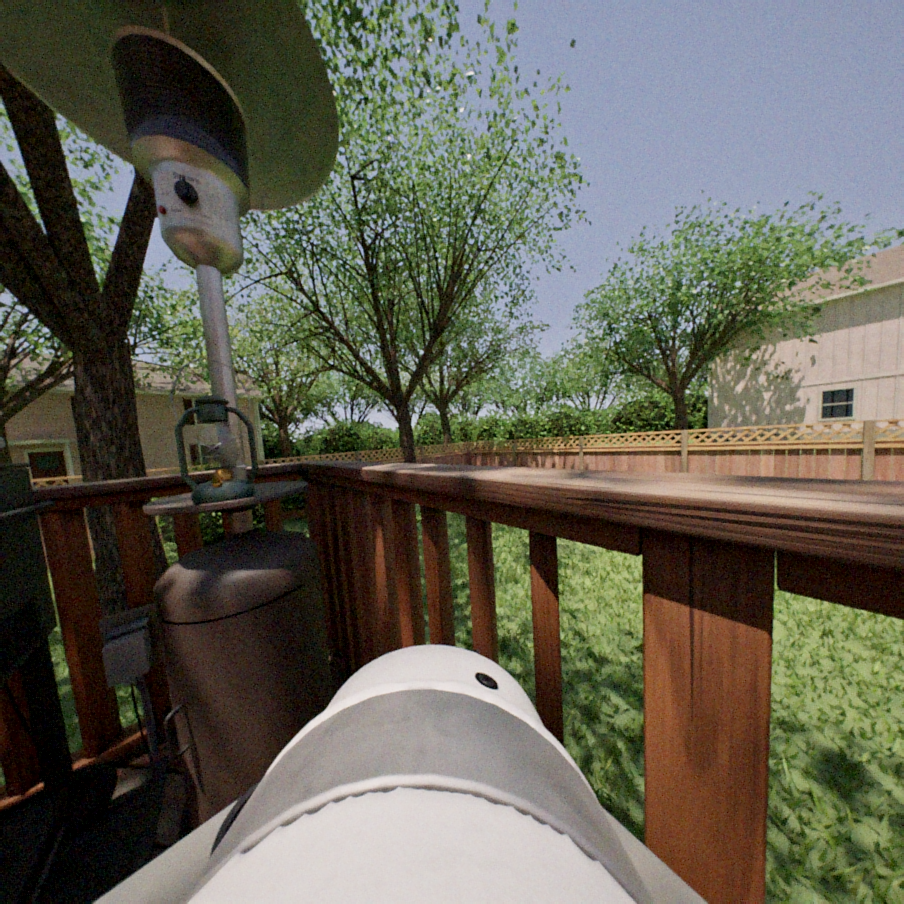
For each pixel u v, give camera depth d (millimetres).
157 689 1032
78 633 909
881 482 231
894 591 179
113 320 2976
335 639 1292
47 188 2143
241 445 831
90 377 2922
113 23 683
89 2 648
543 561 391
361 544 929
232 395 810
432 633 628
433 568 611
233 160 745
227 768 691
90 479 2958
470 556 501
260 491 836
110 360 3002
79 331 2714
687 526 238
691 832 279
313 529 1367
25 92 1859
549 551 387
